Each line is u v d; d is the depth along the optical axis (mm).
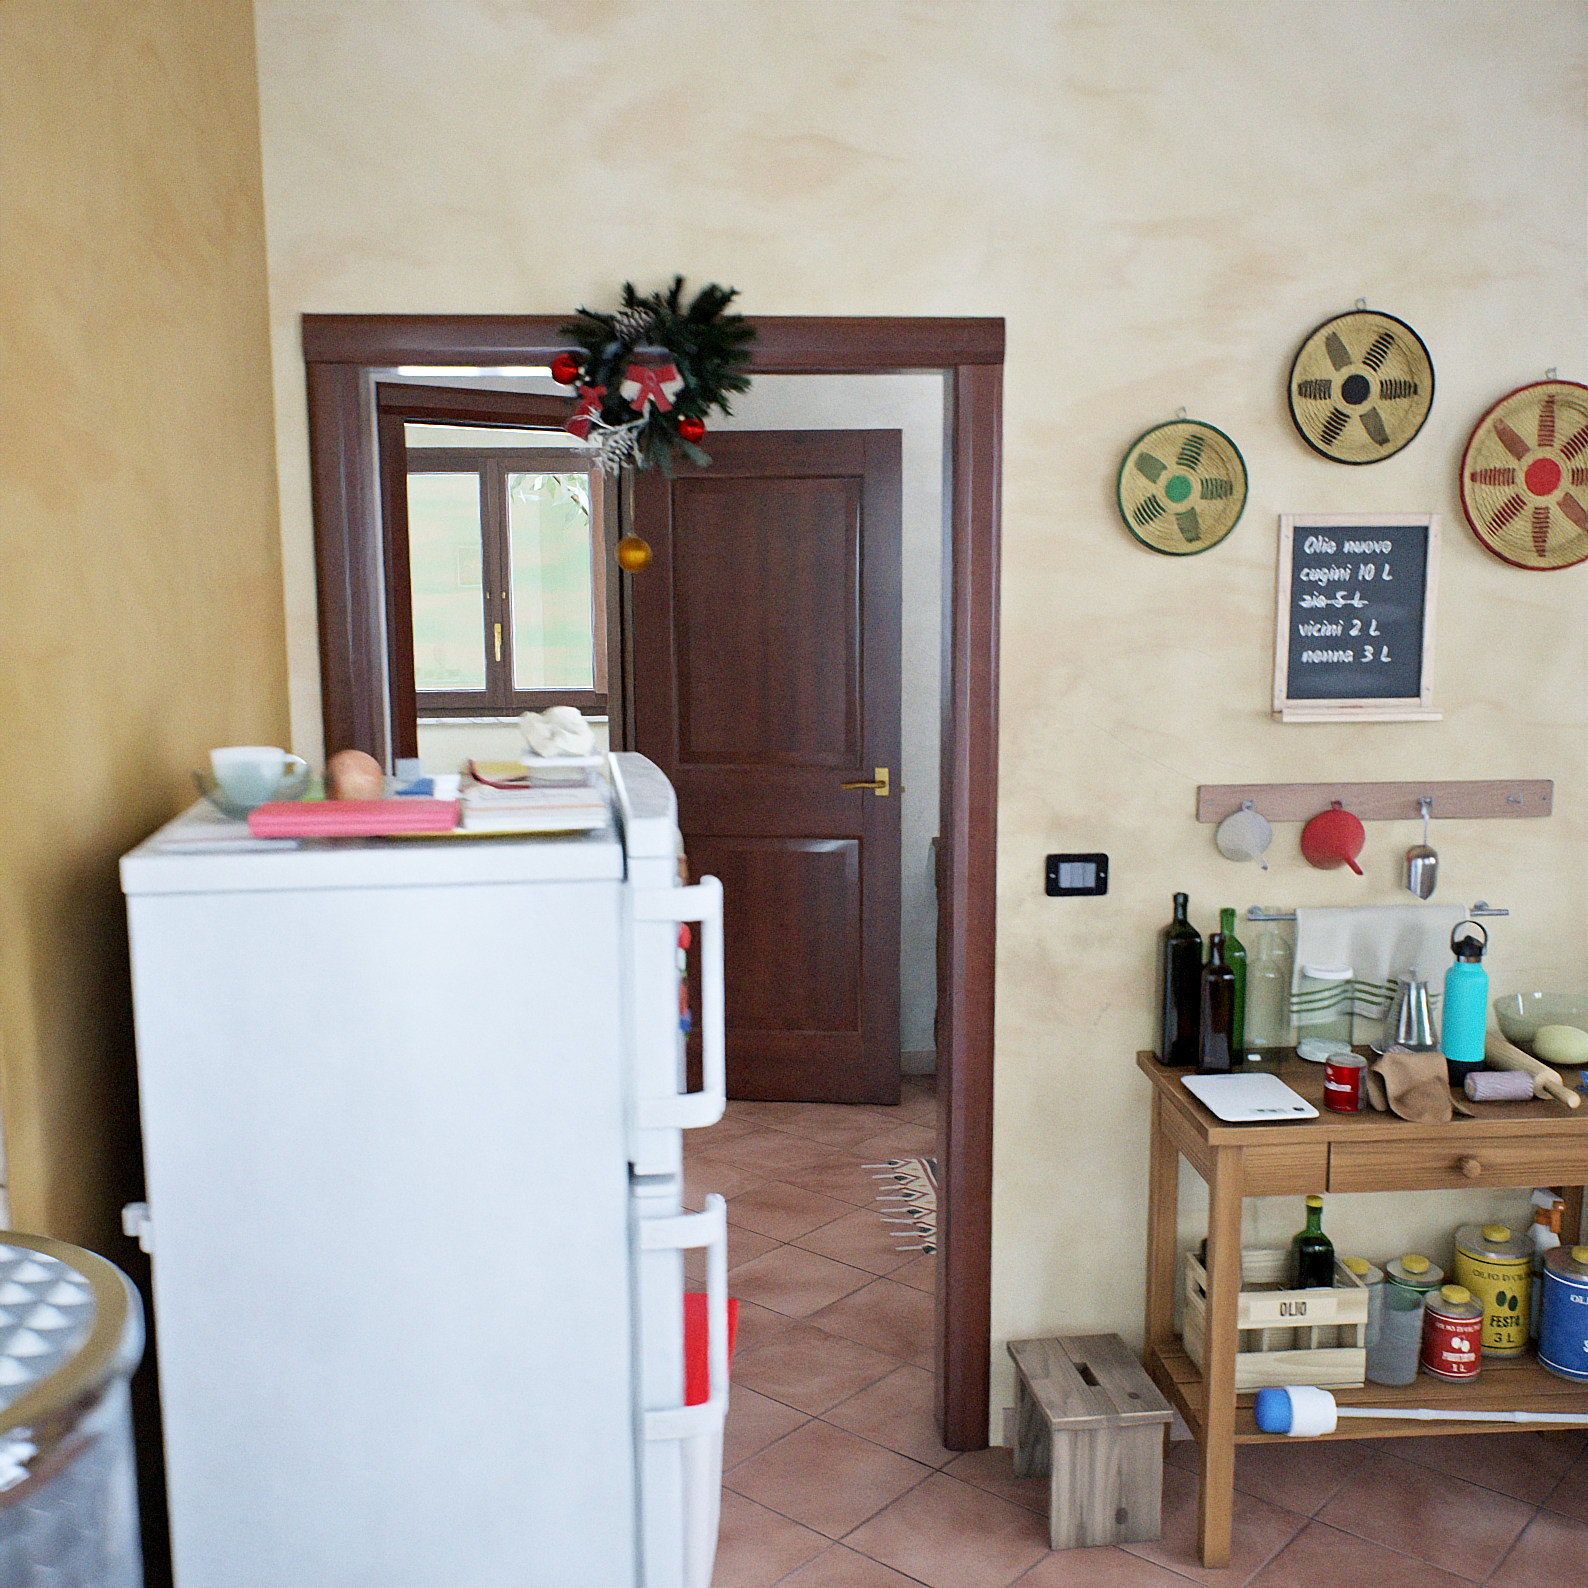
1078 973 3204
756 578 5127
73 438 1935
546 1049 1845
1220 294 3029
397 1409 1884
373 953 1802
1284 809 3166
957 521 3046
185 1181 1811
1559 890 3251
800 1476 3236
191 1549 1874
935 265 2983
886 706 5138
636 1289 1913
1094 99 2960
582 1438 1921
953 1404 3309
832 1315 3904
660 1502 1946
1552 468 3112
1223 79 2971
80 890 1934
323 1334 1858
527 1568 1935
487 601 7957
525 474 7903
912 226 2970
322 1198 1835
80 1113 1922
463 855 1799
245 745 2694
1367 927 3163
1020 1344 3205
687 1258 4216
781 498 5081
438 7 2857
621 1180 1881
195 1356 1841
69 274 1931
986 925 3160
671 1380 1926
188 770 2374
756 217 2948
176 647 2326
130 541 2134
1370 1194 3319
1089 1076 3238
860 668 5134
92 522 1995
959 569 3058
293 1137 1820
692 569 5145
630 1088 1875
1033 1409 3203
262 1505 1878
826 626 5125
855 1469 3259
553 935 1827
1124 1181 3276
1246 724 3154
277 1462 1873
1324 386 3057
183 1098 1797
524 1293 1884
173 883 1760
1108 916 3192
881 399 5310
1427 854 3165
